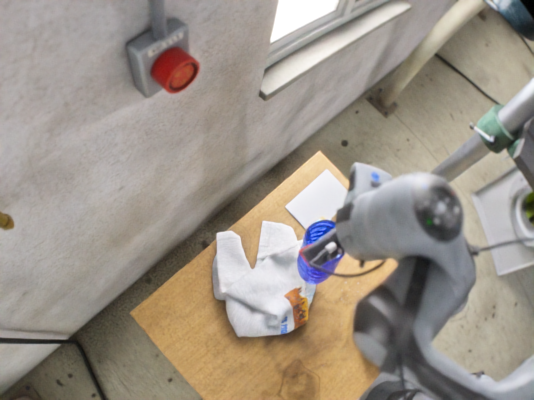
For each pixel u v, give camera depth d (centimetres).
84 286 114.6
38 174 54.8
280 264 76.5
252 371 72.5
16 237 63.8
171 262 159.8
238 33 60.3
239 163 128.2
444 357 29.3
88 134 56.4
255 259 78.2
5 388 140.5
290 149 166.3
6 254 65.4
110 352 150.7
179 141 82.1
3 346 101.1
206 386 71.9
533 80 51.8
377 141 174.1
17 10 28.4
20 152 47.5
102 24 38.8
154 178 89.0
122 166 73.1
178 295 76.5
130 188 83.9
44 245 74.6
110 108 55.0
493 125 72.4
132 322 153.7
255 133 113.9
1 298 77.2
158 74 47.6
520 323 147.4
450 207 29.4
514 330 146.7
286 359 73.0
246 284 73.4
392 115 178.5
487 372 142.1
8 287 76.0
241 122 98.3
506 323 148.1
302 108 126.7
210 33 55.1
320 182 82.0
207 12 49.6
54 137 50.7
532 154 62.5
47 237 73.0
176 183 101.9
